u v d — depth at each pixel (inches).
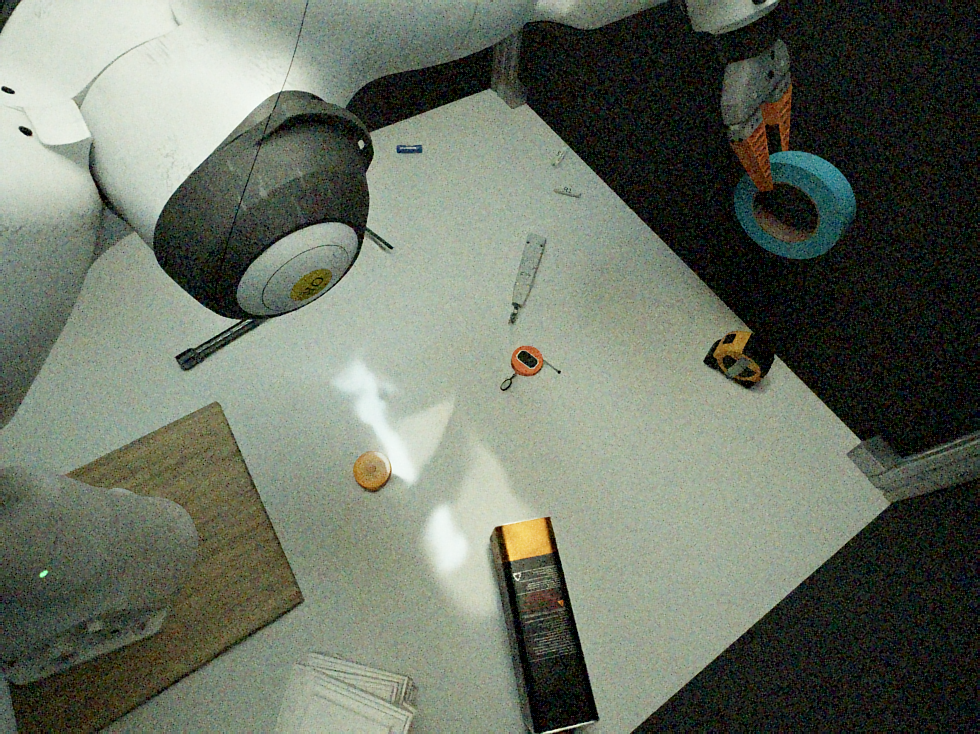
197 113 8.45
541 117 41.04
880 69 20.40
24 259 8.37
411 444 27.98
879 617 17.73
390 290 32.69
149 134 8.49
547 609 20.64
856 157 22.63
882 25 19.70
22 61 8.92
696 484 27.64
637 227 36.14
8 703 21.94
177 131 8.44
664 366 30.97
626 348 31.44
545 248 34.88
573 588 24.94
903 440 26.97
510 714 22.44
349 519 25.99
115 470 26.01
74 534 17.30
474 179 37.65
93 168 9.30
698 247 33.07
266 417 28.34
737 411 29.78
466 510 26.46
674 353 31.43
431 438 28.19
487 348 31.01
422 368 30.19
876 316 25.15
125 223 10.57
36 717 21.16
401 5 9.00
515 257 34.40
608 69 32.64
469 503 26.63
